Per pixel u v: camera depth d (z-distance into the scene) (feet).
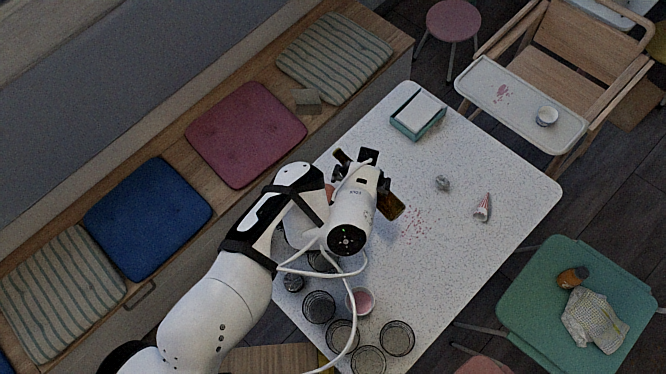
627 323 4.427
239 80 6.099
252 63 6.194
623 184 6.563
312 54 5.989
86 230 5.363
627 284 4.570
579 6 5.891
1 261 5.360
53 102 4.439
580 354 4.357
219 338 1.982
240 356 4.120
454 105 7.344
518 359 5.777
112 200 5.389
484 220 3.997
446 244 3.973
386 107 4.587
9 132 4.313
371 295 3.733
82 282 5.027
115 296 4.950
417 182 4.231
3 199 4.710
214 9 5.108
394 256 3.973
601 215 6.413
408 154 4.355
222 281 2.131
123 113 5.109
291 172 2.641
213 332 1.966
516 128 4.246
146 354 2.069
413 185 4.223
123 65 4.732
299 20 6.423
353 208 2.675
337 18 6.193
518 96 4.389
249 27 5.652
